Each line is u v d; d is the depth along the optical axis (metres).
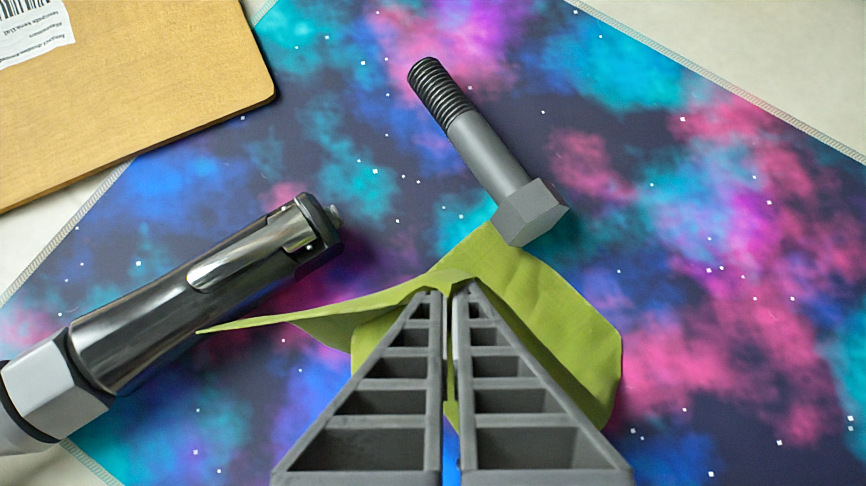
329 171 0.296
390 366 0.140
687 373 0.265
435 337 0.144
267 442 0.261
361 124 0.303
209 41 0.313
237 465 0.258
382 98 0.306
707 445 0.257
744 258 0.279
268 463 0.258
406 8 0.321
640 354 0.268
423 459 0.125
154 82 0.307
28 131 0.302
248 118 0.305
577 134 0.299
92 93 0.307
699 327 0.271
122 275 0.283
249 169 0.297
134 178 0.297
